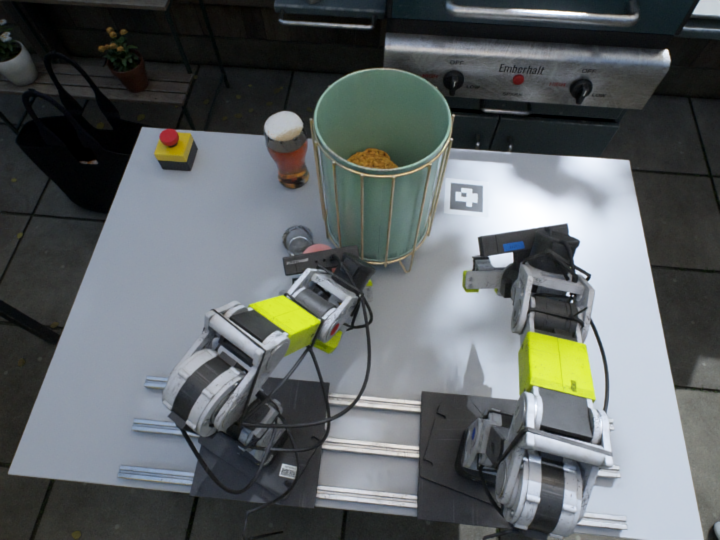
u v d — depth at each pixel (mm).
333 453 834
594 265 994
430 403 845
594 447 444
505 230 1033
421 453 808
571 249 606
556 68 1099
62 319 1741
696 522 784
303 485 787
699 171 2022
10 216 1941
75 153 1882
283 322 572
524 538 1424
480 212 1054
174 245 1021
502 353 912
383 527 1439
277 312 588
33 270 1830
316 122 715
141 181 1097
